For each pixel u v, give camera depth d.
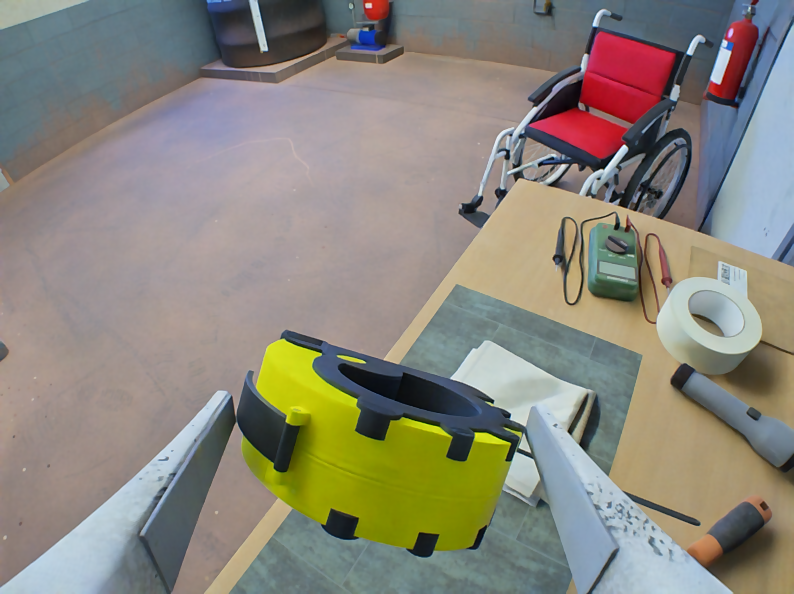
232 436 1.414
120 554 0.058
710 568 0.332
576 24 3.298
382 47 4.166
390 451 0.092
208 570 1.107
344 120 3.138
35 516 1.201
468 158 2.599
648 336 0.528
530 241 0.674
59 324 1.853
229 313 1.821
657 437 0.433
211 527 1.198
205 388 1.558
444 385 0.148
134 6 3.445
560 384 0.475
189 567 1.112
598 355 0.514
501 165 2.519
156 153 3.089
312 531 0.396
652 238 0.662
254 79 4.055
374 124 3.043
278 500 0.420
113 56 3.503
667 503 0.382
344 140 2.892
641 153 1.629
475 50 3.976
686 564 0.061
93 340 1.765
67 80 3.224
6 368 1.676
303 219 2.263
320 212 2.296
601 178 1.500
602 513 0.076
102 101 3.607
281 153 2.836
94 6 3.125
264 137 3.052
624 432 0.442
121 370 1.638
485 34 3.805
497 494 0.105
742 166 1.398
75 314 1.893
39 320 1.885
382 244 2.068
